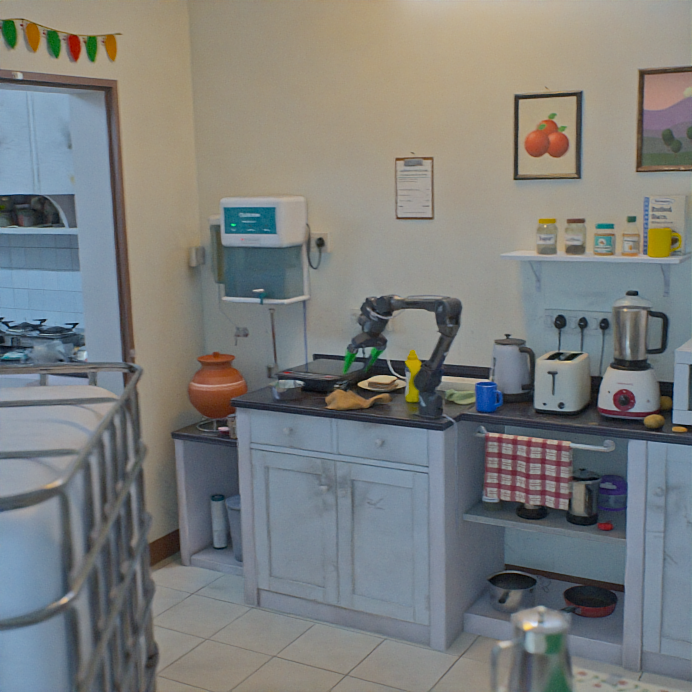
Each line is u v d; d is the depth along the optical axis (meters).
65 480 1.799
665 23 3.431
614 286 3.669
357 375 4.004
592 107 3.600
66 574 1.877
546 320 3.779
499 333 3.923
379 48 3.973
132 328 4.189
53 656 1.849
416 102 3.933
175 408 4.499
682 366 3.216
